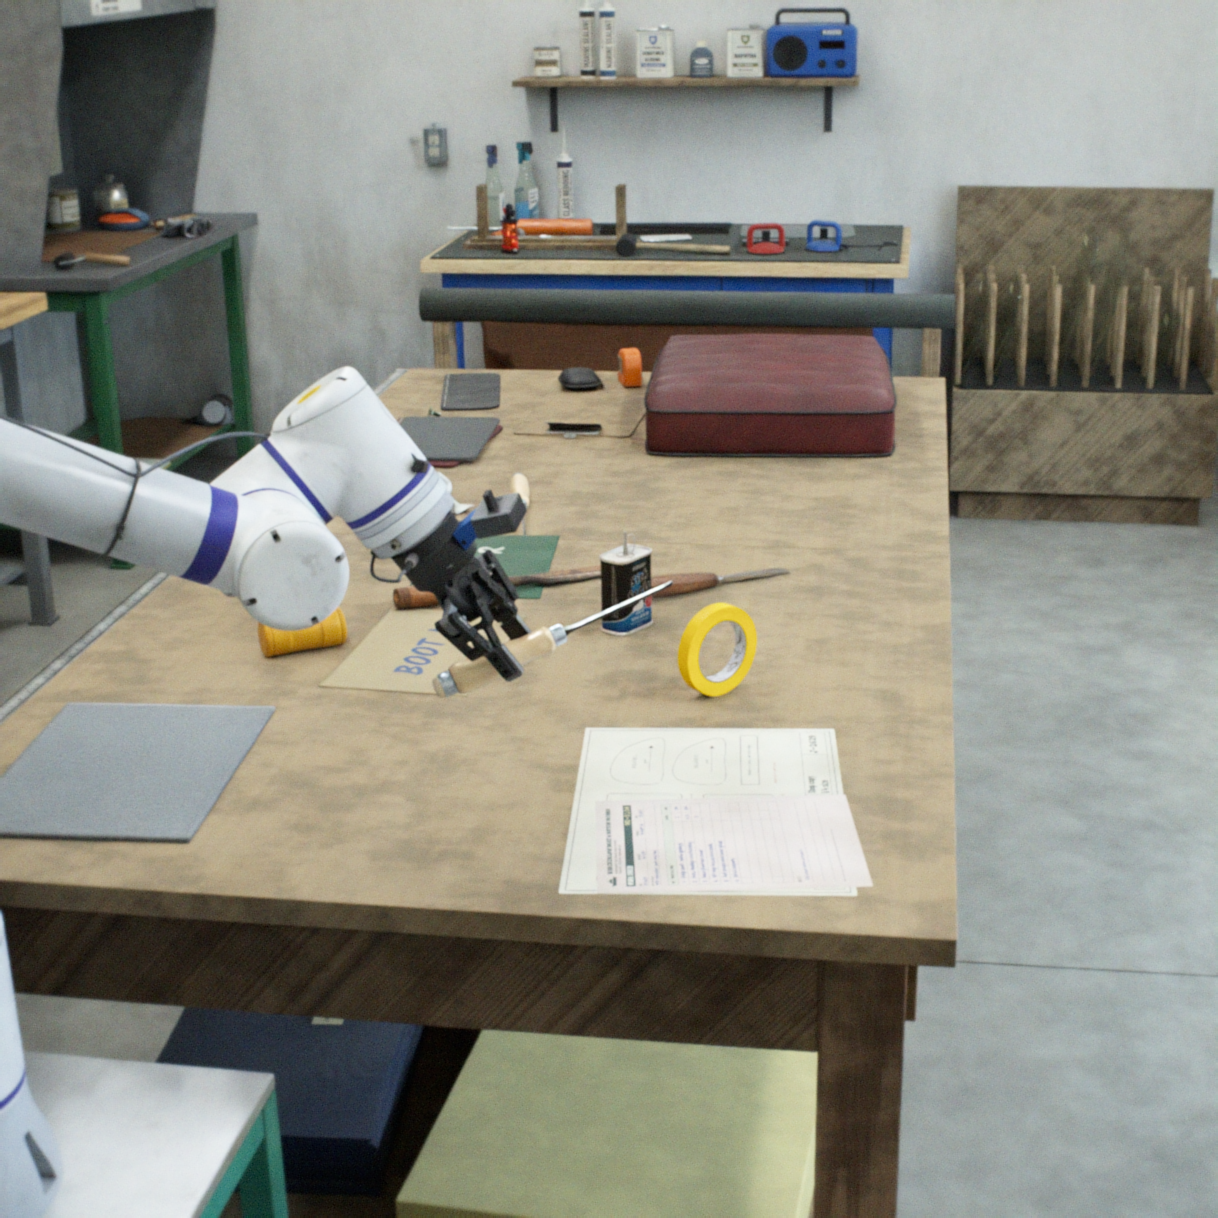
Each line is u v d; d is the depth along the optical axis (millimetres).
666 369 3636
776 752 2246
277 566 1653
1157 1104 3022
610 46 6049
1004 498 5965
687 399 3467
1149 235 6031
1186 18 5876
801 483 3315
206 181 6535
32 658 4982
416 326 6593
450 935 1912
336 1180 2560
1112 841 3892
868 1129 1967
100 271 5421
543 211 6392
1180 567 5520
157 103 6384
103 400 5501
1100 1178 2846
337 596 1683
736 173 6251
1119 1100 3035
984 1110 3019
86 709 2392
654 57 6050
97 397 5501
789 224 6225
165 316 6722
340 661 2549
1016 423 5841
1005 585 5397
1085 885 3718
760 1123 2528
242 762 2245
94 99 6412
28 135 5245
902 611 2696
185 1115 1840
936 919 1865
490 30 6218
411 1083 2785
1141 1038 3203
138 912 1961
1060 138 6056
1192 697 4601
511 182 6375
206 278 6651
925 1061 3154
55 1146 1741
